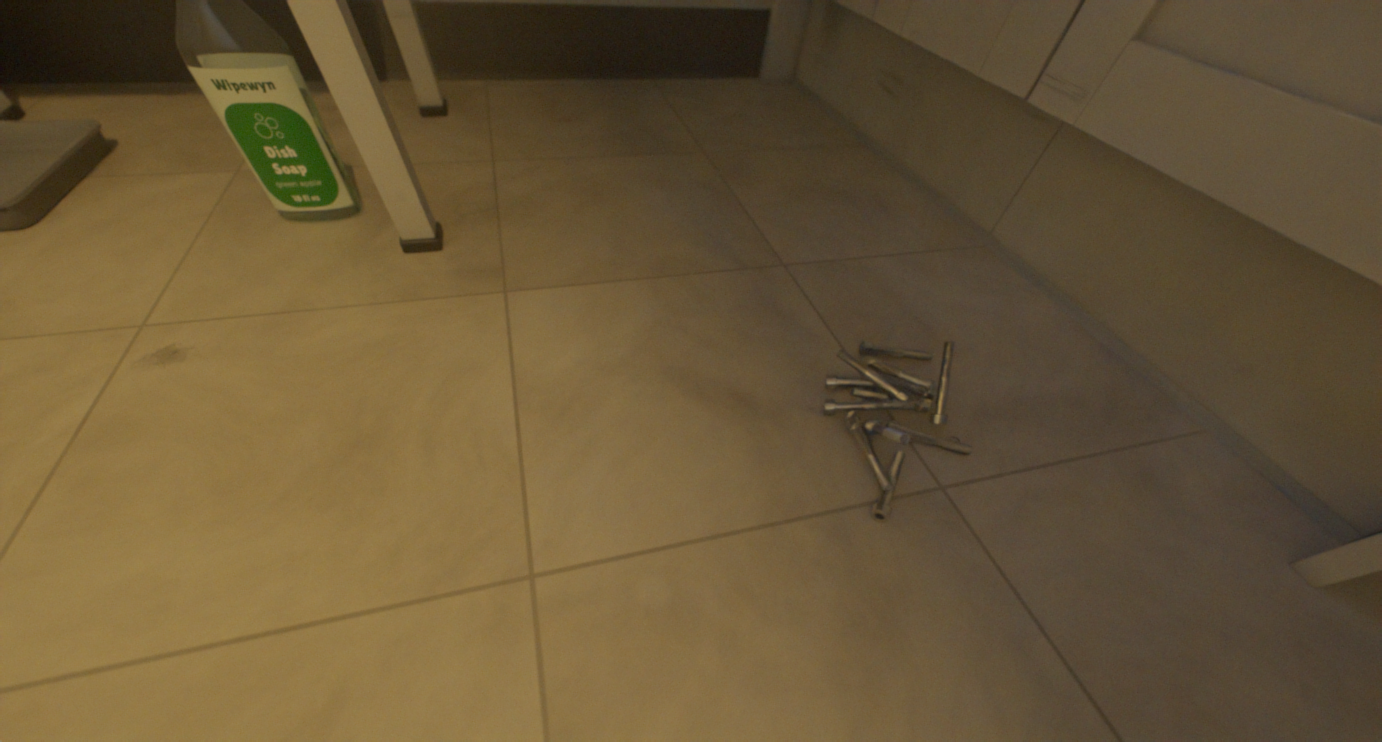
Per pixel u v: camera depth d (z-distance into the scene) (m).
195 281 0.441
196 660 0.251
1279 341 0.358
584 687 0.255
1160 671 0.279
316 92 0.738
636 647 0.269
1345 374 0.330
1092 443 0.388
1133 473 0.371
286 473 0.323
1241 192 0.320
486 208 0.555
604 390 0.389
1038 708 0.263
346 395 0.368
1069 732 0.257
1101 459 0.378
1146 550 0.329
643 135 0.717
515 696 0.250
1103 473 0.369
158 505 0.303
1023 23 0.435
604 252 0.514
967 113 0.572
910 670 0.271
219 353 0.387
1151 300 0.429
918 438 0.370
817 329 0.456
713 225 0.565
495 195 0.576
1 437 0.326
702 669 0.264
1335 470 0.342
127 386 0.360
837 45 0.773
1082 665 0.279
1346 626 0.304
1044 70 0.429
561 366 0.403
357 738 0.235
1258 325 0.367
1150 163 0.364
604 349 0.420
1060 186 0.486
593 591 0.287
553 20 0.782
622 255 0.513
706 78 0.900
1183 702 0.270
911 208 0.625
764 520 0.324
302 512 0.306
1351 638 0.300
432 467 0.333
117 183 0.537
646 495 0.331
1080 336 0.477
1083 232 0.473
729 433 0.370
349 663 0.255
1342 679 0.283
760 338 0.443
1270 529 0.347
